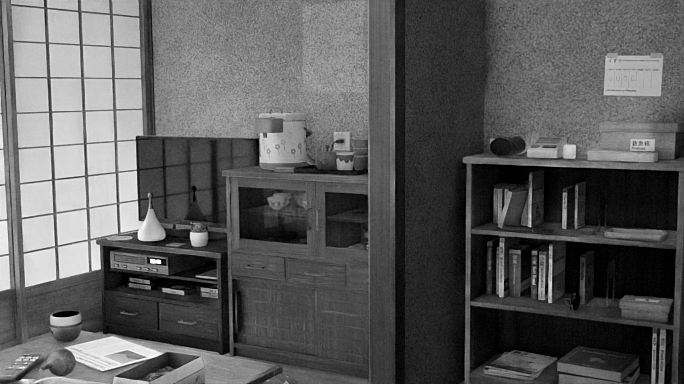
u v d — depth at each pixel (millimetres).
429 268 3220
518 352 3585
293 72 4078
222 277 3859
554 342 3554
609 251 3406
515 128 3576
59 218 4064
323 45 3984
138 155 4376
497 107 3605
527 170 3536
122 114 4384
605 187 3322
